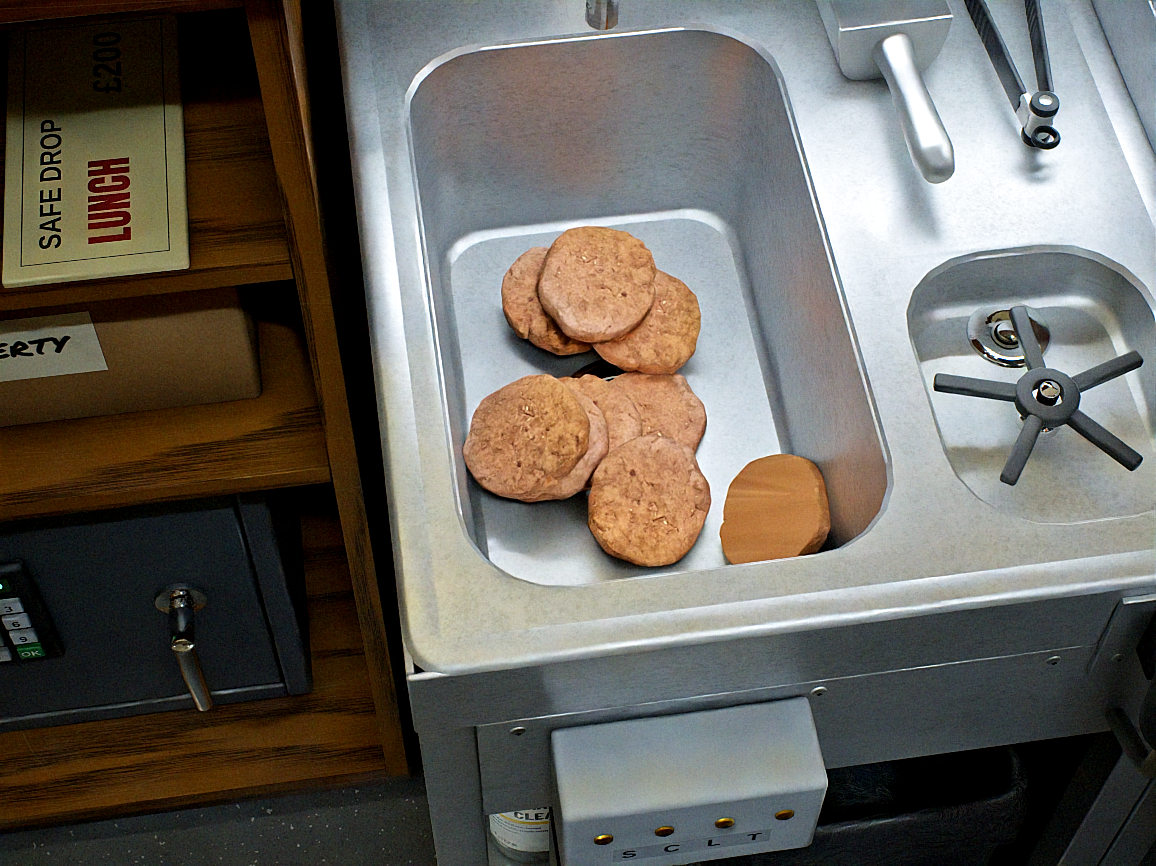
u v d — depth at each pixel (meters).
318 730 1.624
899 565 0.909
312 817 1.684
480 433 1.092
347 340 1.300
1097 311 1.043
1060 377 0.988
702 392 1.151
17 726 1.613
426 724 0.915
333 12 1.468
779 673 0.926
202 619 1.514
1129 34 1.075
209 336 1.190
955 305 1.042
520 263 1.169
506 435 1.084
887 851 1.277
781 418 1.137
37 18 0.845
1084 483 0.983
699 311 1.153
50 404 1.224
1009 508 0.974
